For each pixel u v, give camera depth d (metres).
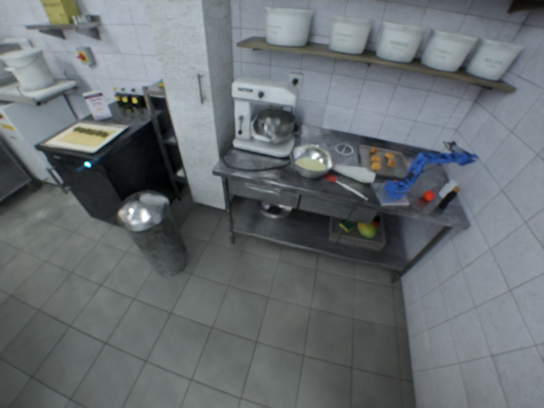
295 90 1.161
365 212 1.175
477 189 1.053
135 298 1.436
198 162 1.627
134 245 1.735
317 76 1.346
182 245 1.525
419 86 1.222
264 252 1.768
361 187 1.187
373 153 1.404
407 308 1.443
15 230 1.740
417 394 1.096
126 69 1.626
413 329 1.309
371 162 1.361
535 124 0.786
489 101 1.064
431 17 0.994
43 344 1.178
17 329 1.216
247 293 1.522
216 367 1.189
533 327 0.643
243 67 1.420
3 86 1.462
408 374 1.186
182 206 2.069
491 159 0.993
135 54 1.524
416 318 1.311
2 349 1.131
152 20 1.018
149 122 1.520
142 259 1.652
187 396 1.080
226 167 1.251
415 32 0.889
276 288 1.559
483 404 0.730
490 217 0.936
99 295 1.425
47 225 1.806
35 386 1.032
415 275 1.454
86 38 1.517
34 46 1.666
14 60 1.328
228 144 1.659
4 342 1.157
